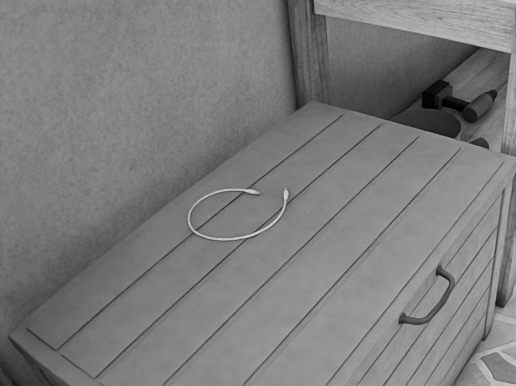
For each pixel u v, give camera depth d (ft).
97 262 3.373
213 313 3.068
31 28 2.863
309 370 2.805
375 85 6.533
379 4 4.360
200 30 4.036
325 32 4.936
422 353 3.781
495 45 4.110
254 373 2.800
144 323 3.011
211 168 4.682
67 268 3.712
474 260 4.128
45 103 3.144
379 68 6.477
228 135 4.724
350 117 4.577
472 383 4.996
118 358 2.849
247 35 4.485
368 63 6.237
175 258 3.383
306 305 3.114
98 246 3.901
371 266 3.334
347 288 3.207
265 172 4.023
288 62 5.062
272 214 3.680
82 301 3.123
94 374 2.759
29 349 2.873
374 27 6.080
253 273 3.291
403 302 3.146
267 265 3.339
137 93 3.751
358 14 4.507
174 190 4.395
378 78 6.536
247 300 3.144
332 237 3.517
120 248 3.466
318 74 5.073
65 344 2.906
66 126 3.340
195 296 3.158
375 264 3.346
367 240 3.497
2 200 3.097
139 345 2.901
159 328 2.987
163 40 3.775
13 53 2.823
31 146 3.161
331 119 4.556
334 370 2.807
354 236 3.524
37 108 3.106
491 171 4.030
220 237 3.520
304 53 4.935
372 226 3.592
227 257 3.403
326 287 3.212
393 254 3.407
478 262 4.242
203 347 2.912
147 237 3.524
